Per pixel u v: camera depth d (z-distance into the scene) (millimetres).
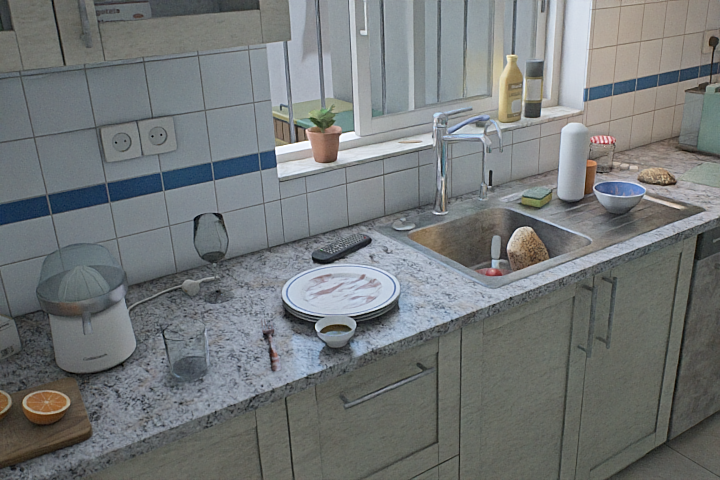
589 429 2037
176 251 1778
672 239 1907
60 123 1536
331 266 1719
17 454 1132
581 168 2121
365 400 1440
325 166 1949
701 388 2331
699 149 2576
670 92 2720
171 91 1649
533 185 2324
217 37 1331
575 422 1984
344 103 4142
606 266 1774
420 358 1554
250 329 1512
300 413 1409
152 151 1654
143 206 1695
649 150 2659
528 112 2383
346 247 1865
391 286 1607
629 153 2633
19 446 1151
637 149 2678
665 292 2055
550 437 1949
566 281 1701
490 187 2204
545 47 2495
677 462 2376
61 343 1348
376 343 1437
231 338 1479
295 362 1383
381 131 2171
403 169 2104
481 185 2184
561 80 2521
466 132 2240
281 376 1339
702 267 2097
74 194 1598
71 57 1201
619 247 1835
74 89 1531
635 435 2214
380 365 1492
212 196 1787
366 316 1512
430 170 2164
